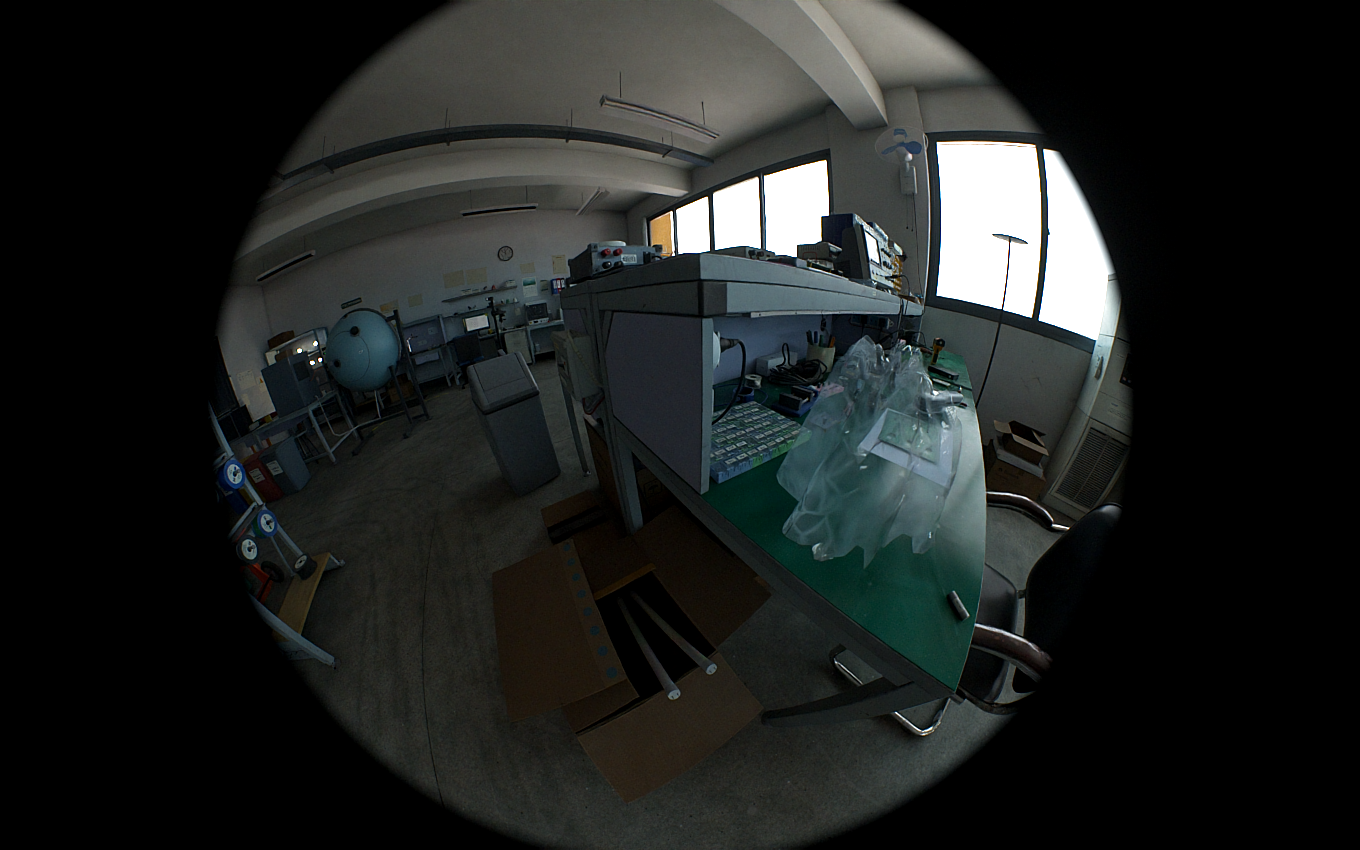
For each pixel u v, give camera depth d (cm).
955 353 140.9
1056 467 63.6
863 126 114.3
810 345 91.7
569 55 81.3
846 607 19.6
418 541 99.9
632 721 32.0
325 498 106.5
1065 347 56.6
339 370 145.3
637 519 84.2
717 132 169.0
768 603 82.7
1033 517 27.9
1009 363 101.3
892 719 29.7
